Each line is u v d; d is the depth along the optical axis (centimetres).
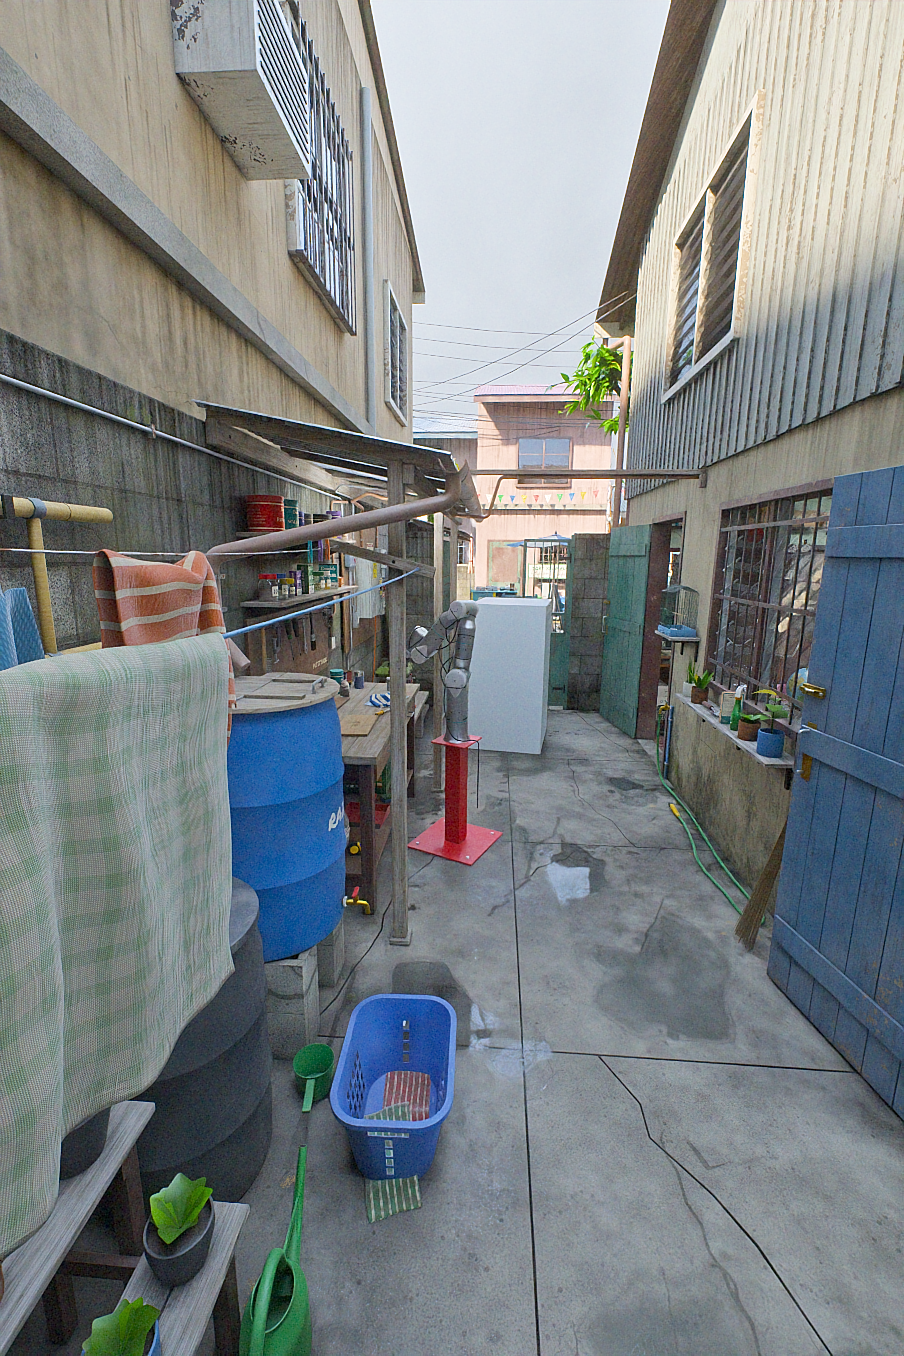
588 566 618.7
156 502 188.8
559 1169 164.4
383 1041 193.0
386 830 318.0
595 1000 226.9
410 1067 193.7
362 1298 135.5
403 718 237.1
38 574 135.1
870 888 188.8
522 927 270.9
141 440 180.1
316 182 354.5
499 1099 185.3
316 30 379.0
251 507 246.3
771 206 296.6
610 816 387.1
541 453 1472.1
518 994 229.6
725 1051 204.2
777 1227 150.7
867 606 188.1
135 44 195.6
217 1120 145.2
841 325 230.5
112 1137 115.9
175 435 198.9
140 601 96.0
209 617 117.6
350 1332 129.5
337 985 233.4
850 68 231.0
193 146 233.5
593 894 297.9
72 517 143.9
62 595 148.8
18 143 149.7
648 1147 170.7
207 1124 143.4
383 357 620.5
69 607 151.3
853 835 195.3
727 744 338.9
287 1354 115.8
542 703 501.8
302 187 358.9
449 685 325.7
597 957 251.2
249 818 178.9
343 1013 219.2
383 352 619.9
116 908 43.8
